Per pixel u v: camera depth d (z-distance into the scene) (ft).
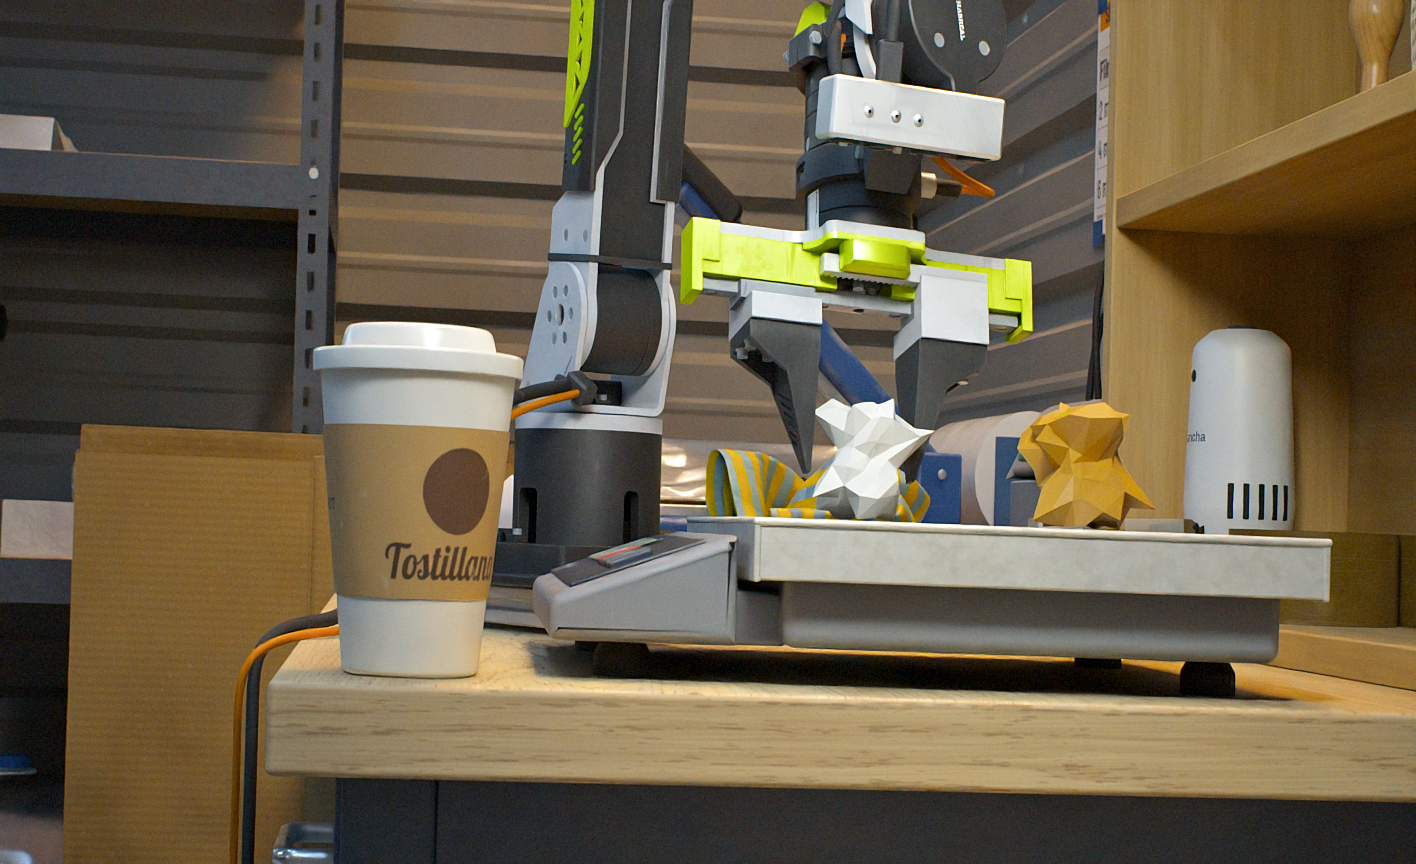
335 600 5.575
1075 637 3.196
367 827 3.065
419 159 10.282
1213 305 5.209
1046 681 3.507
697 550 3.166
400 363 3.005
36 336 10.046
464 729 2.954
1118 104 5.189
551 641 4.101
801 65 3.827
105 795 7.801
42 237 10.058
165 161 8.644
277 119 10.201
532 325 10.393
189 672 7.842
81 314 10.135
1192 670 3.333
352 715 2.936
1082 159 7.880
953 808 3.171
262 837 7.869
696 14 10.464
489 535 3.107
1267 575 3.175
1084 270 7.824
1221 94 5.222
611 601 3.148
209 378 10.138
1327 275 5.246
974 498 7.110
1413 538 4.557
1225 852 3.221
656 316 4.566
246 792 4.047
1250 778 3.092
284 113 10.208
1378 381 5.090
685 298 3.721
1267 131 5.234
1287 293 5.232
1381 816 3.252
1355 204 4.685
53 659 10.024
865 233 3.714
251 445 7.992
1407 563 4.568
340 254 10.224
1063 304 8.239
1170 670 3.936
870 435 3.639
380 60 10.329
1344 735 3.110
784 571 3.110
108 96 10.111
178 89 10.151
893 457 3.655
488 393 3.070
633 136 4.531
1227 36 5.227
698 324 10.451
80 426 10.081
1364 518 5.142
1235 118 5.225
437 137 10.287
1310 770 3.103
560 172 10.364
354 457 3.044
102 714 7.802
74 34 10.132
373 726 2.939
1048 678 3.583
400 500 3.026
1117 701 3.133
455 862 3.079
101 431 7.924
